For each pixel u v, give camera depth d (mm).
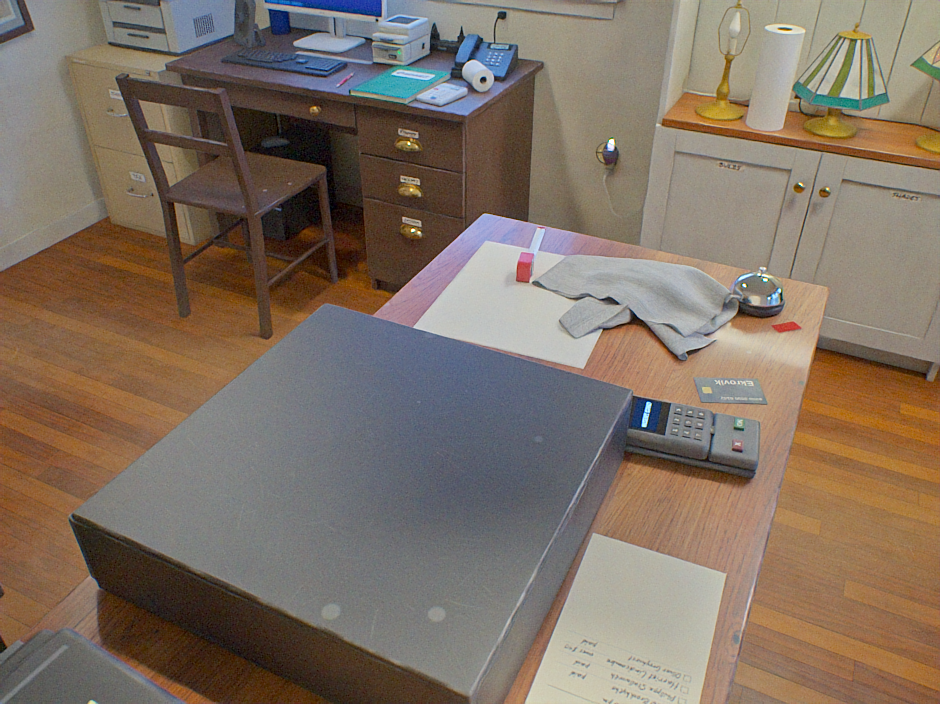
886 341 2582
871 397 2537
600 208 3142
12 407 2485
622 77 2840
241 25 3034
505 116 2781
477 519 737
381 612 655
